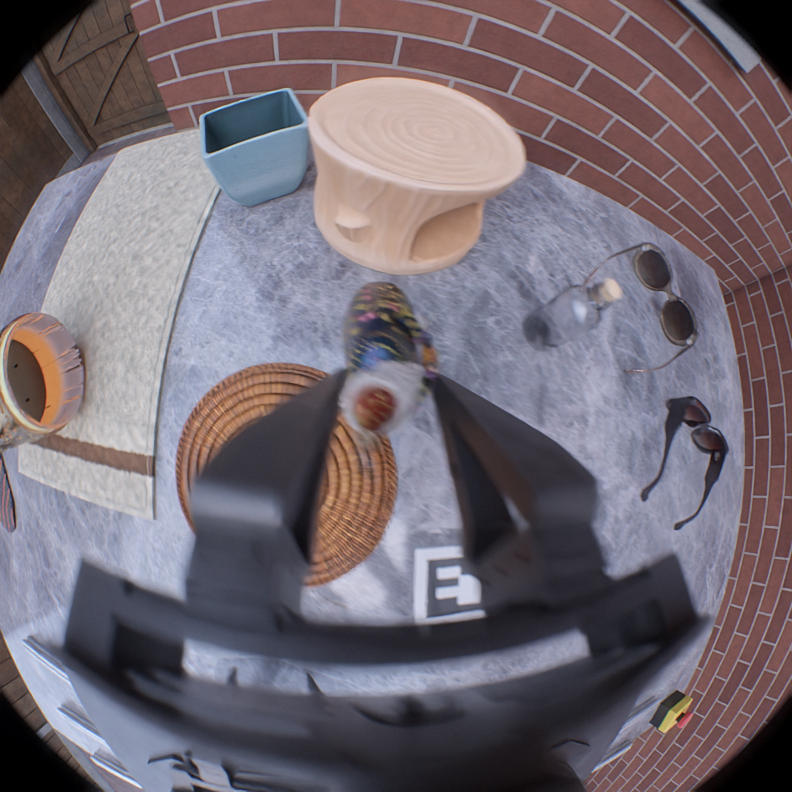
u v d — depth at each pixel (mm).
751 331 616
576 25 172
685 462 283
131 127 1072
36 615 114
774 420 505
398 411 85
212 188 232
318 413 80
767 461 515
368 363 93
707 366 324
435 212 178
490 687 55
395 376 88
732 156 241
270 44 261
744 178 266
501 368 253
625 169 454
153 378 200
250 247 234
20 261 174
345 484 213
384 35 268
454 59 310
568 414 258
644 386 283
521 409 250
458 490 98
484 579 76
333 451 217
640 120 310
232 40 229
